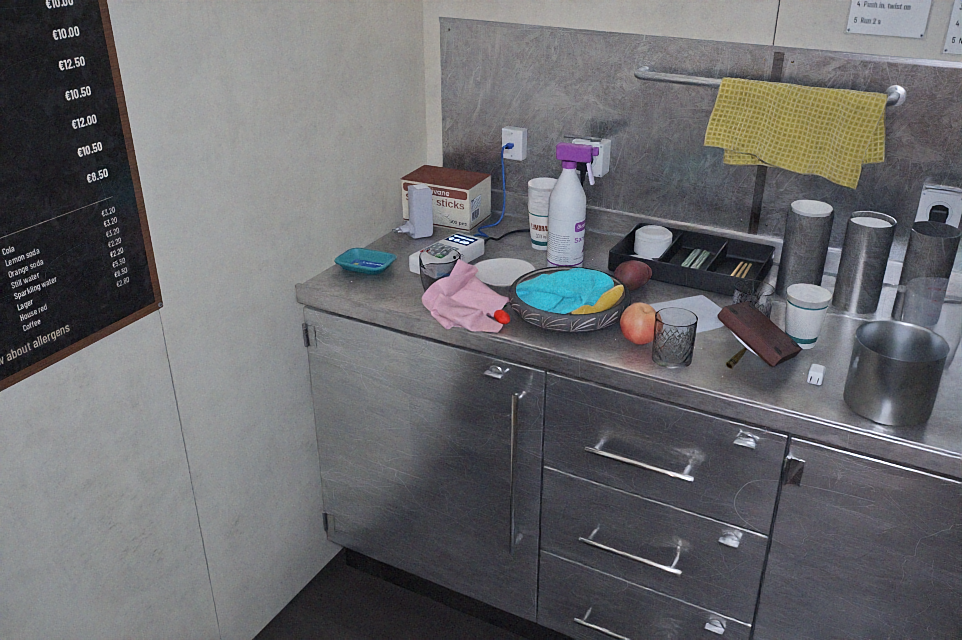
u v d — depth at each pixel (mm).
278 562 2287
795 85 1891
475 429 1950
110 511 1736
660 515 1803
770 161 1958
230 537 2088
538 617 2101
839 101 1855
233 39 1750
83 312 1556
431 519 2140
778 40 1936
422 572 2238
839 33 1873
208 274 1832
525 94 2275
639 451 1763
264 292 2003
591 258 2161
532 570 2046
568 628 2067
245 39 1779
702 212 2178
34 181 1416
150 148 1628
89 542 1706
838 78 1909
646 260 2031
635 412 1729
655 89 2108
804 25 1899
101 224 1549
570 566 1983
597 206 2307
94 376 1629
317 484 2369
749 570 1753
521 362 1827
